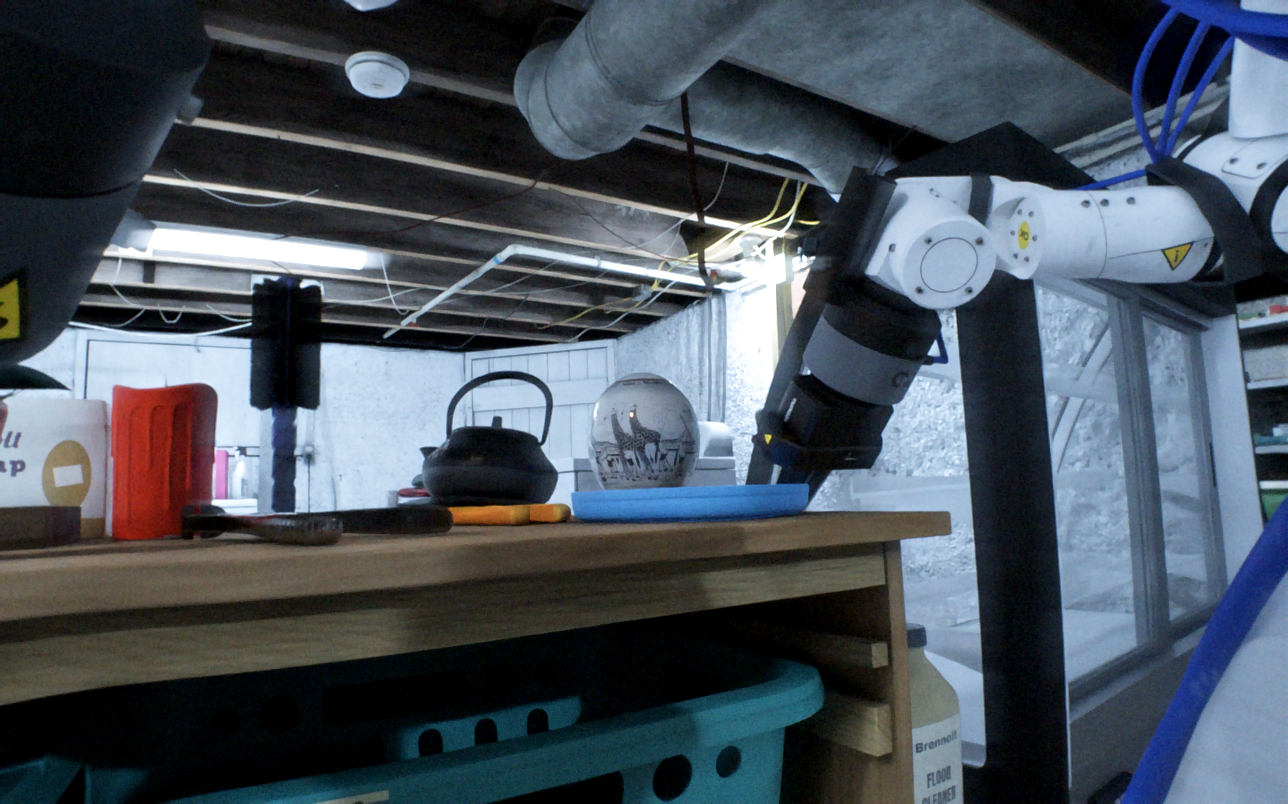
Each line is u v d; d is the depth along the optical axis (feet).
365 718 2.521
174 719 2.105
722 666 2.291
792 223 9.093
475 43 5.596
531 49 5.260
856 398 1.814
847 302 1.759
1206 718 0.588
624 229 9.384
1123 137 6.249
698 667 2.398
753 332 10.803
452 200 8.206
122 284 9.770
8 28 0.292
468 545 1.203
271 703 2.372
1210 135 1.730
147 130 0.377
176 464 1.851
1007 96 5.842
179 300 11.195
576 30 4.440
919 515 1.798
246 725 2.210
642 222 9.542
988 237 1.529
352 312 12.581
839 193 7.256
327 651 1.183
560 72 4.608
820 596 2.087
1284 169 1.485
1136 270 1.662
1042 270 1.679
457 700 2.694
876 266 1.690
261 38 4.761
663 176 8.123
